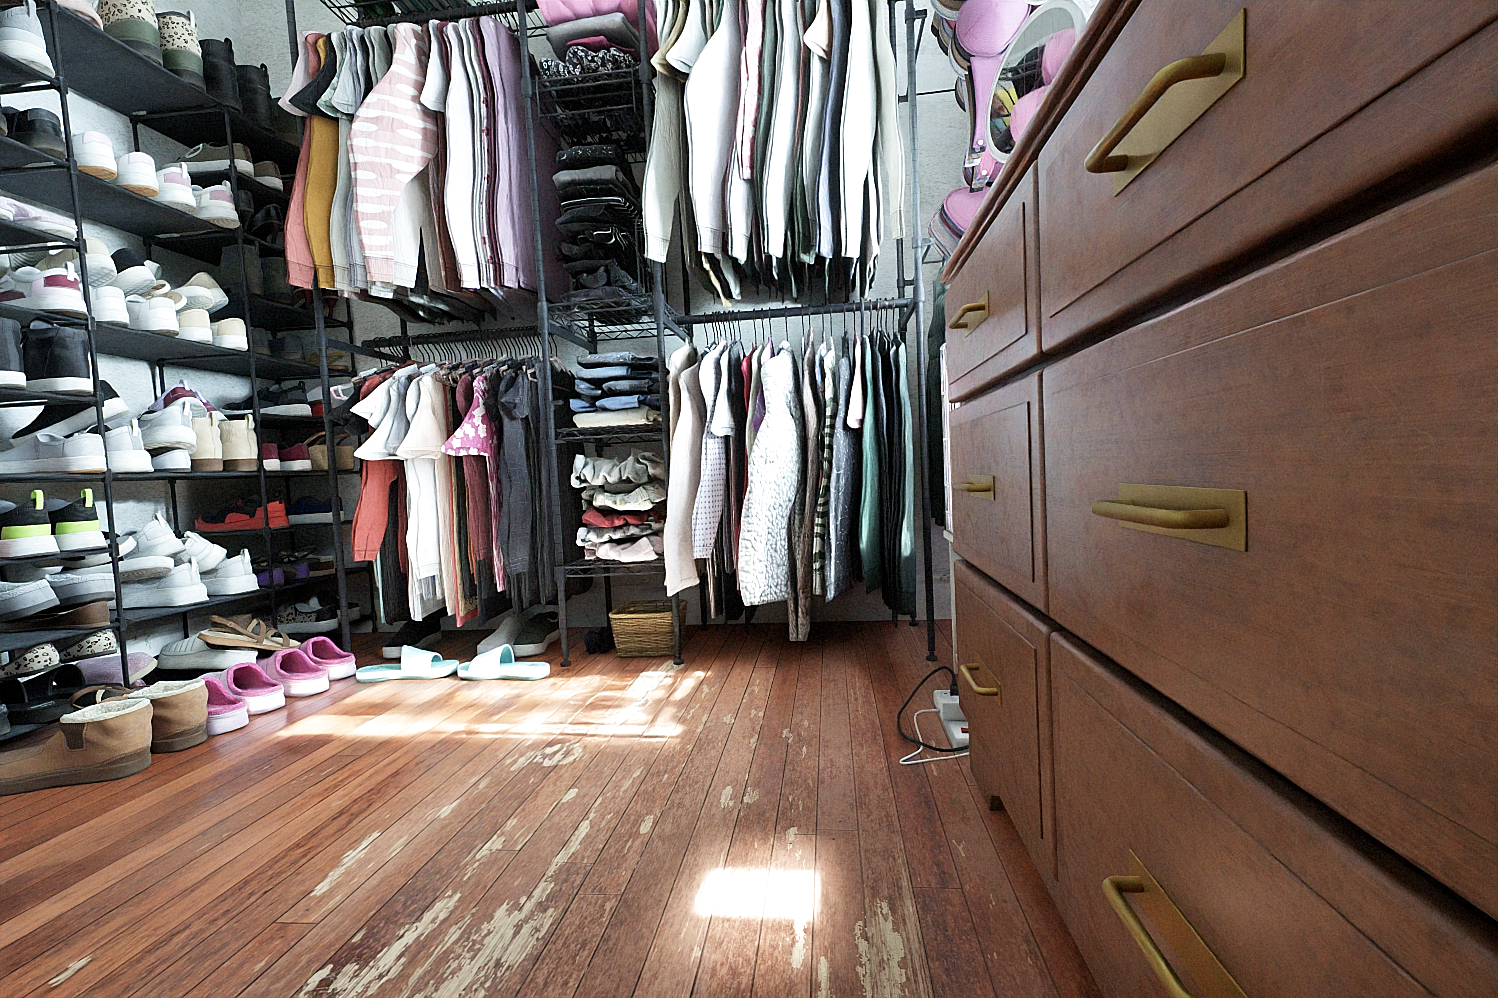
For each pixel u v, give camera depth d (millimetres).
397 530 1880
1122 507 366
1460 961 210
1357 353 234
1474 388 193
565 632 1763
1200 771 351
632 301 1793
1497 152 207
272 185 1960
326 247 1725
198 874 888
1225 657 320
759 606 2144
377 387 1744
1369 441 230
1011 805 811
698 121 1547
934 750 1140
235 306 1981
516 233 1761
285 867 891
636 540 1938
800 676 1578
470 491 1751
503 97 1724
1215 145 311
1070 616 531
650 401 1787
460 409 1730
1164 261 364
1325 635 255
